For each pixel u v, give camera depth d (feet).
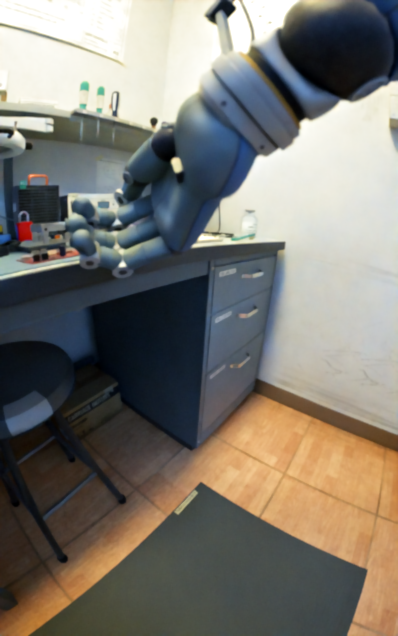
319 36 0.269
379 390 2.989
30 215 2.067
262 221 3.343
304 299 3.338
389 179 2.178
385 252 2.495
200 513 2.308
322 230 2.889
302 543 1.953
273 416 3.788
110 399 3.414
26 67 1.738
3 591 1.061
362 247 2.651
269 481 2.709
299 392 3.815
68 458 2.687
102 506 2.264
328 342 3.297
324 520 2.174
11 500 1.953
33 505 1.427
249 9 2.038
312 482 2.661
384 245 2.477
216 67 0.379
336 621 1.164
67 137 2.460
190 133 0.498
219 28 0.420
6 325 0.914
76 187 3.043
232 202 3.515
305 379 3.686
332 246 2.879
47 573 1.467
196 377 2.535
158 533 2.063
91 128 2.268
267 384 4.124
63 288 1.007
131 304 2.831
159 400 3.102
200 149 0.500
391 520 2.012
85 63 2.246
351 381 3.226
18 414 1.139
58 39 1.788
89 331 4.044
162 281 1.652
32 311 1.001
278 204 3.120
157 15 2.499
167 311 2.494
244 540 2.029
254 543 1.993
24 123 1.417
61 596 1.308
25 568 1.440
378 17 0.205
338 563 1.691
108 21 2.060
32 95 1.996
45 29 1.578
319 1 0.222
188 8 2.459
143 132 2.615
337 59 0.291
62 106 2.360
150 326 2.735
